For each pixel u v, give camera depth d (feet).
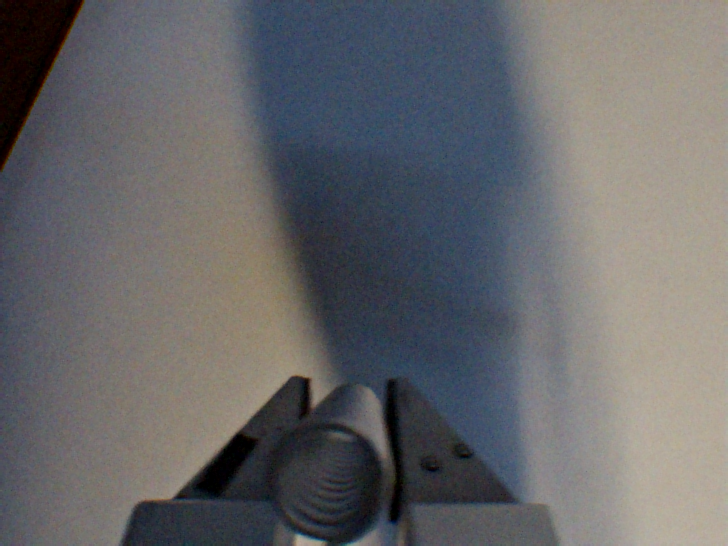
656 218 0.860
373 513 0.242
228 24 1.232
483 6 1.046
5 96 1.699
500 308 0.899
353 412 0.289
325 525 0.268
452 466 0.359
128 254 1.158
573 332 0.856
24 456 1.114
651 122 0.898
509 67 0.998
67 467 1.076
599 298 0.857
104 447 1.061
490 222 0.939
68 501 1.057
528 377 0.860
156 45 1.285
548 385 0.848
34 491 1.086
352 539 0.241
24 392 1.153
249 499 0.332
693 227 0.840
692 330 0.807
